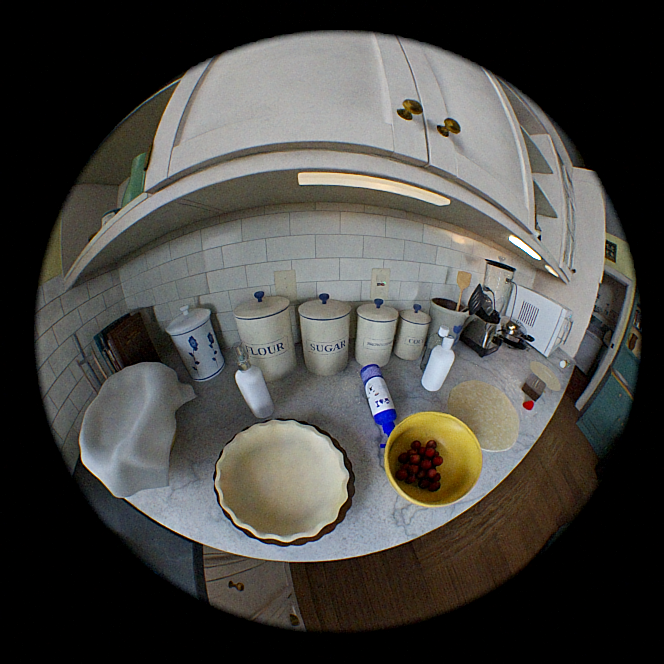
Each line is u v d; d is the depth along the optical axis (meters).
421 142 0.117
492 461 0.198
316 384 0.453
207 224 0.367
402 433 0.270
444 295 0.643
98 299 0.195
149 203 0.098
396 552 0.349
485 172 0.134
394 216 0.463
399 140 0.118
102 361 0.215
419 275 0.582
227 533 0.101
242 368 0.286
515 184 0.136
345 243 0.490
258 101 0.057
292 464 0.248
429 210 0.385
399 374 0.484
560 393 0.255
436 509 0.153
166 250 0.357
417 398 0.399
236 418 0.332
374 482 0.224
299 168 0.145
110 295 0.264
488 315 0.507
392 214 0.459
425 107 0.074
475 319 0.556
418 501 0.133
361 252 0.512
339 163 0.147
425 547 0.332
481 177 0.141
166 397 0.193
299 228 0.444
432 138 0.111
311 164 0.144
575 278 0.320
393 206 0.420
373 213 0.452
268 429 0.284
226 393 0.396
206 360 0.410
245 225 0.404
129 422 0.123
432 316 0.555
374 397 0.346
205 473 0.194
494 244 0.549
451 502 0.117
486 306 0.452
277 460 0.251
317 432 0.279
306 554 0.100
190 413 0.312
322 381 0.463
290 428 0.291
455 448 0.231
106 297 0.241
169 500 0.102
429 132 0.105
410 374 0.482
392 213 0.458
